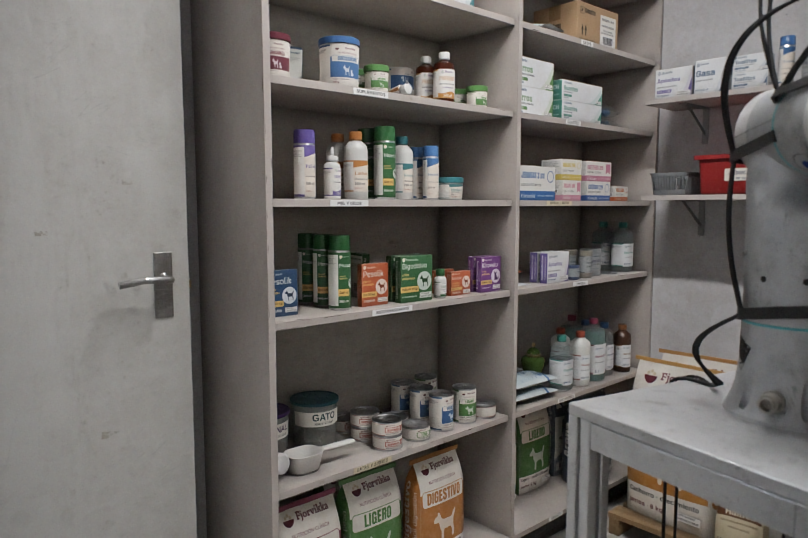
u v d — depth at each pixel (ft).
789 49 6.767
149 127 4.802
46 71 4.338
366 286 5.669
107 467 4.786
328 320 5.224
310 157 5.152
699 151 8.151
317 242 5.600
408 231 7.151
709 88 7.308
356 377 6.808
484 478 7.203
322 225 6.380
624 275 8.282
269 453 4.913
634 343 8.892
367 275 5.668
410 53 6.981
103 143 4.602
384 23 6.437
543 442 8.211
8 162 4.233
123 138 4.688
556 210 8.972
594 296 9.292
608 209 9.042
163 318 4.976
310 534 5.385
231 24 4.899
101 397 4.721
